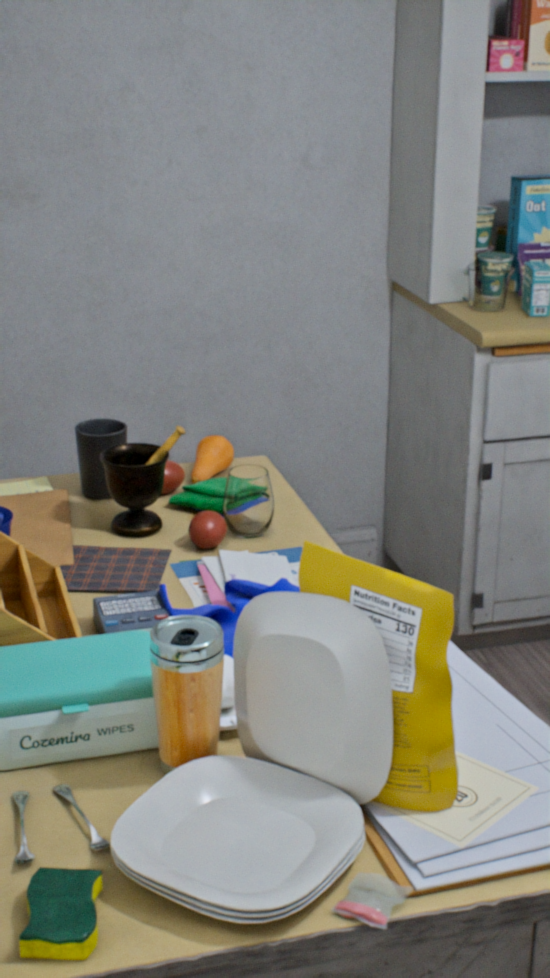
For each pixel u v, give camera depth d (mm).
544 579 3681
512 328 3390
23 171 3528
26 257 3608
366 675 1480
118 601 1937
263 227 3753
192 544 2212
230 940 1345
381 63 3679
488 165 3865
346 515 4142
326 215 3789
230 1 3516
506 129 3842
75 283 3668
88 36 3453
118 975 1306
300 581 1553
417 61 3526
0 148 3492
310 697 1519
